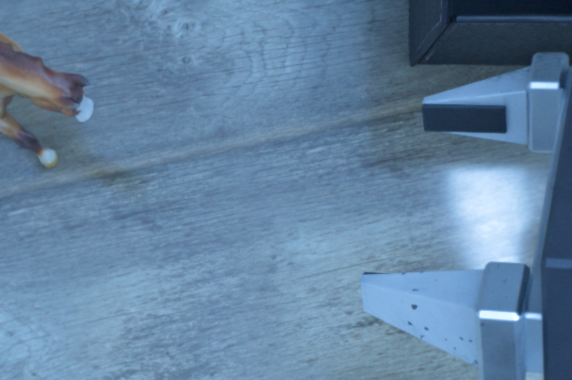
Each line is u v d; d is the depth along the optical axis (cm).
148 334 69.7
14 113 71.7
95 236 70.5
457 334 31.6
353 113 71.7
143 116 71.6
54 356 69.5
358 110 71.7
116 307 69.9
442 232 70.6
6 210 70.8
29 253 70.4
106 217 70.7
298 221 70.7
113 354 69.5
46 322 69.8
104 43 72.3
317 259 70.3
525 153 71.3
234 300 70.0
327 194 70.9
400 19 72.6
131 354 69.5
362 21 72.6
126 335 69.6
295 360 69.4
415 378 69.3
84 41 72.3
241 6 72.7
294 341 69.6
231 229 70.6
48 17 72.6
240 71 72.1
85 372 69.3
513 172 71.2
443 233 70.6
